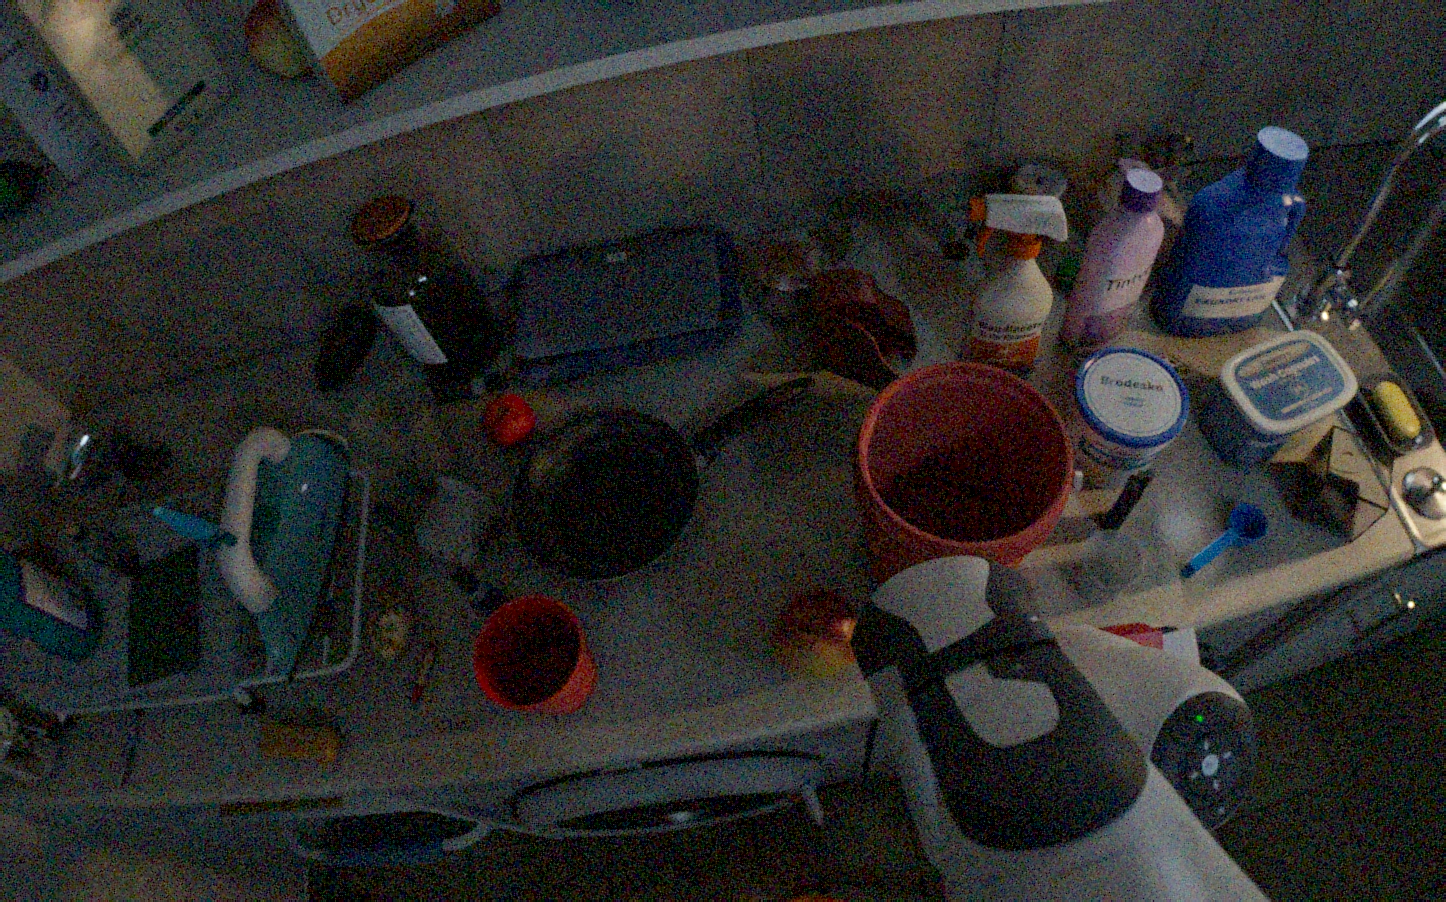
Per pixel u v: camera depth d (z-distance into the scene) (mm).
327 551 755
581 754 706
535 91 556
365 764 721
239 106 613
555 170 900
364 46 549
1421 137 624
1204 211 732
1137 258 736
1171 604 703
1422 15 810
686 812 1221
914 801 376
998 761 218
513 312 1025
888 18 548
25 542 927
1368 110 957
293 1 488
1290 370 715
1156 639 441
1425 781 1246
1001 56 850
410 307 840
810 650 666
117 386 1046
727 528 815
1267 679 1277
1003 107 913
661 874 1419
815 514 810
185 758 739
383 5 538
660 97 840
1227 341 854
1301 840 1251
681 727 710
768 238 1034
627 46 548
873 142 938
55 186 618
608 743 709
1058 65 866
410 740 730
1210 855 176
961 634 314
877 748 1101
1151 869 172
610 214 972
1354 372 807
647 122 866
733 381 915
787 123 897
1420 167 979
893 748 384
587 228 985
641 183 939
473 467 899
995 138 954
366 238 783
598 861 1446
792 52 816
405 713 746
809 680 688
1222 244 730
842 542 789
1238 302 802
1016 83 884
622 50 546
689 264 943
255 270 930
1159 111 939
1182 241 781
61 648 692
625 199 956
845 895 1357
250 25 564
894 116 908
